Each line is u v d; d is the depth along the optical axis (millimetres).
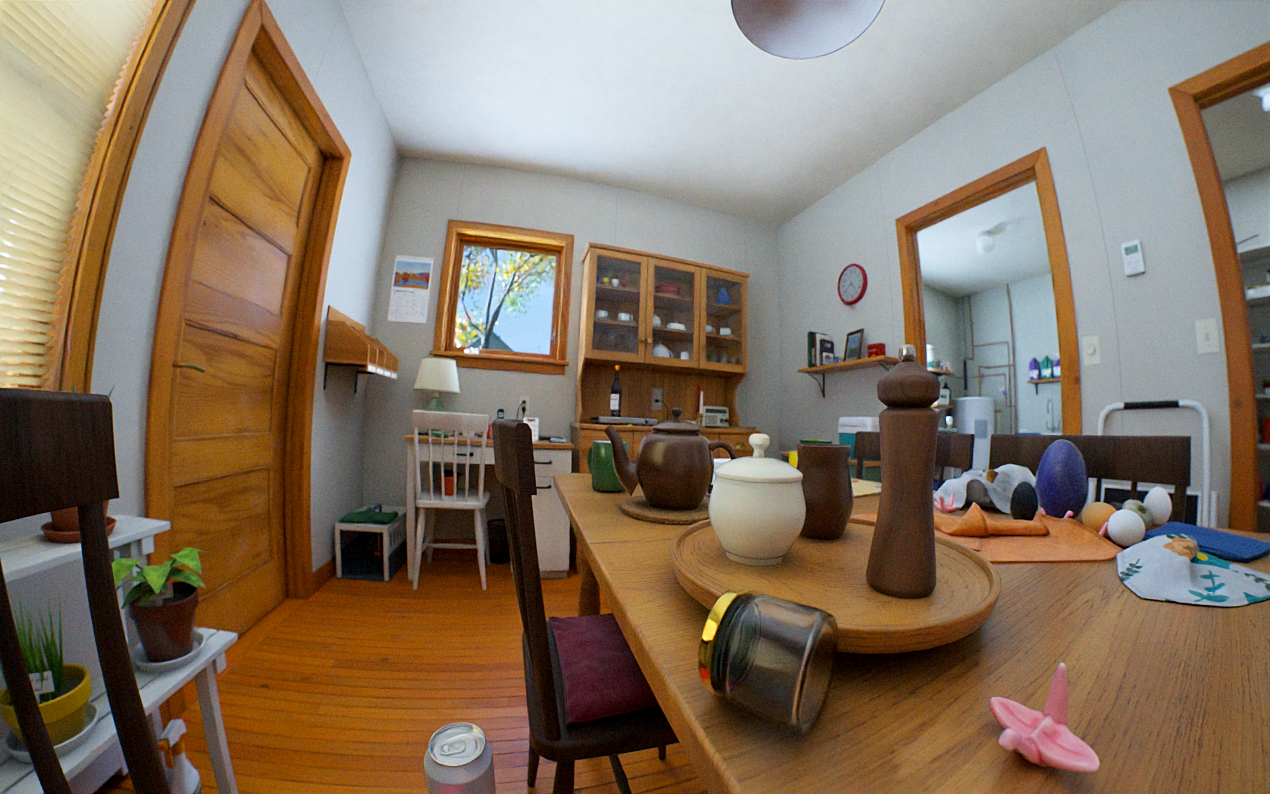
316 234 1512
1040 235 2609
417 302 2378
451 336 2552
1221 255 632
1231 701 79
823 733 152
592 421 2568
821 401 2788
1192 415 741
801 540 380
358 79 1537
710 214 3167
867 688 181
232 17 676
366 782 667
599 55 1679
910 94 1651
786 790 122
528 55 1659
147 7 433
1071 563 297
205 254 868
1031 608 230
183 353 816
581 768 854
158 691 350
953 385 4309
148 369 631
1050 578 274
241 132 924
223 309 980
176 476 784
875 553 253
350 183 1701
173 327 699
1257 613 119
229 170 902
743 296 2852
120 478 543
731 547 318
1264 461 1069
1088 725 110
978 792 100
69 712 204
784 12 807
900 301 2119
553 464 2153
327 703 876
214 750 448
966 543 402
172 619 418
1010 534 410
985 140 1513
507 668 1268
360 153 1748
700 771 152
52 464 131
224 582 972
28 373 338
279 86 1040
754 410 3199
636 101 1999
